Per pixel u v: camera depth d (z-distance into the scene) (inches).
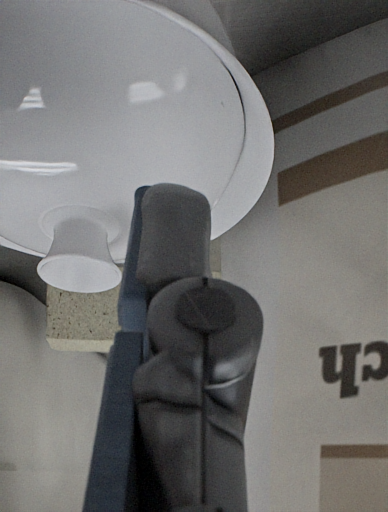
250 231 6.09
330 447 5.30
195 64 3.69
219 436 2.17
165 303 2.34
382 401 5.09
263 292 5.90
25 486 11.39
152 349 2.29
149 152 3.99
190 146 4.09
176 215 2.84
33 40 3.36
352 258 5.20
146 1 3.06
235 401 2.37
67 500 13.35
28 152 3.92
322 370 5.34
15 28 3.33
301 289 5.53
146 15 3.39
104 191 4.30
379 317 5.06
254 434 5.89
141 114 3.73
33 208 4.57
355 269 5.18
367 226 5.12
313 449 5.39
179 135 3.96
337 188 5.30
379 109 5.08
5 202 4.54
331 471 5.31
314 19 5.43
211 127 4.08
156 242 2.68
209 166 4.39
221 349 2.15
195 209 2.90
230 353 2.15
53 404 13.21
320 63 5.63
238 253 6.30
